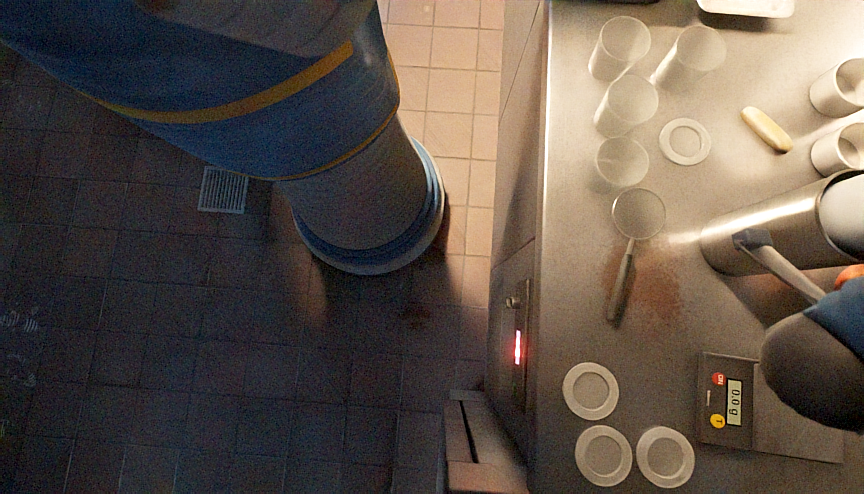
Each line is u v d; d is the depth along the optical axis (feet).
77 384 4.749
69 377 4.762
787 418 1.707
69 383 4.752
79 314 4.880
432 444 4.586
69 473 4.595
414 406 4.656
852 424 0.802
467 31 5.425
